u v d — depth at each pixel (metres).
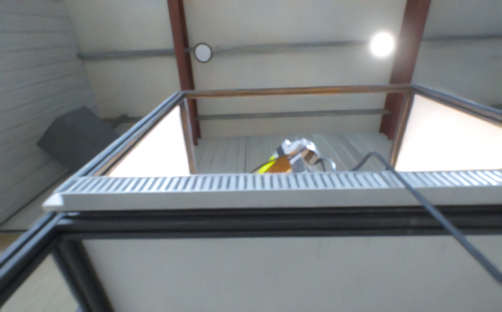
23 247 0.314
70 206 0.356
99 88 4.964
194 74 4.791
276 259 0.417
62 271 0.395
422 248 0.399
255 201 0.345
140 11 4.338
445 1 4.171
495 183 0.333
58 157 3.611
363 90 1.044
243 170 4.089
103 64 4.764
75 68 4.528
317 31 4.433
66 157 3.608
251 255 0.414
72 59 4.433
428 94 0.931
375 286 0.443
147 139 0.757
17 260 0.296
